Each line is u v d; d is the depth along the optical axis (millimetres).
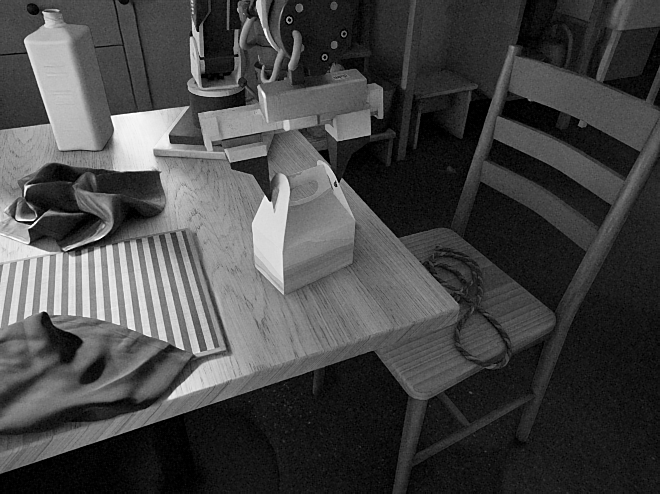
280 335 533
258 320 550
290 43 394
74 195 700
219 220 700
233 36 767
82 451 1218
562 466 1223
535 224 2058
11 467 431
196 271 606
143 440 1232
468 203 1178
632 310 1668
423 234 1193
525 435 1254
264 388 1379
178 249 639
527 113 2997
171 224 689
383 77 2780
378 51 2679
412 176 2347
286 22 385
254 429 1268
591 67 3312
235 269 617
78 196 673
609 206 2186
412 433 926
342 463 1213
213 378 487
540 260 1868
